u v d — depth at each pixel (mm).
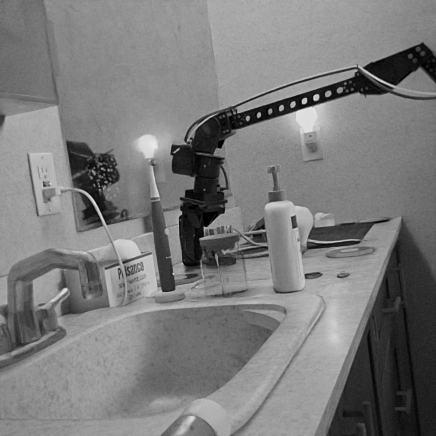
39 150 1101
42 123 1119
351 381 779
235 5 2063
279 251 998
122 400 911
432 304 1957
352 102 1970
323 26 1974
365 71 1259
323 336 723
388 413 1206
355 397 838
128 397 923
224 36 2087
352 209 2008
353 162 1990
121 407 903
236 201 2140
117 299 1080
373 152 1966
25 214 1044
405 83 1910
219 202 1436
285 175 2071
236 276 1240
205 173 1402
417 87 1899
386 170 1958
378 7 1911
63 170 1166
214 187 1417
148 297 1116
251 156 2103
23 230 1034
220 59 2101
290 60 2021
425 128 1905
